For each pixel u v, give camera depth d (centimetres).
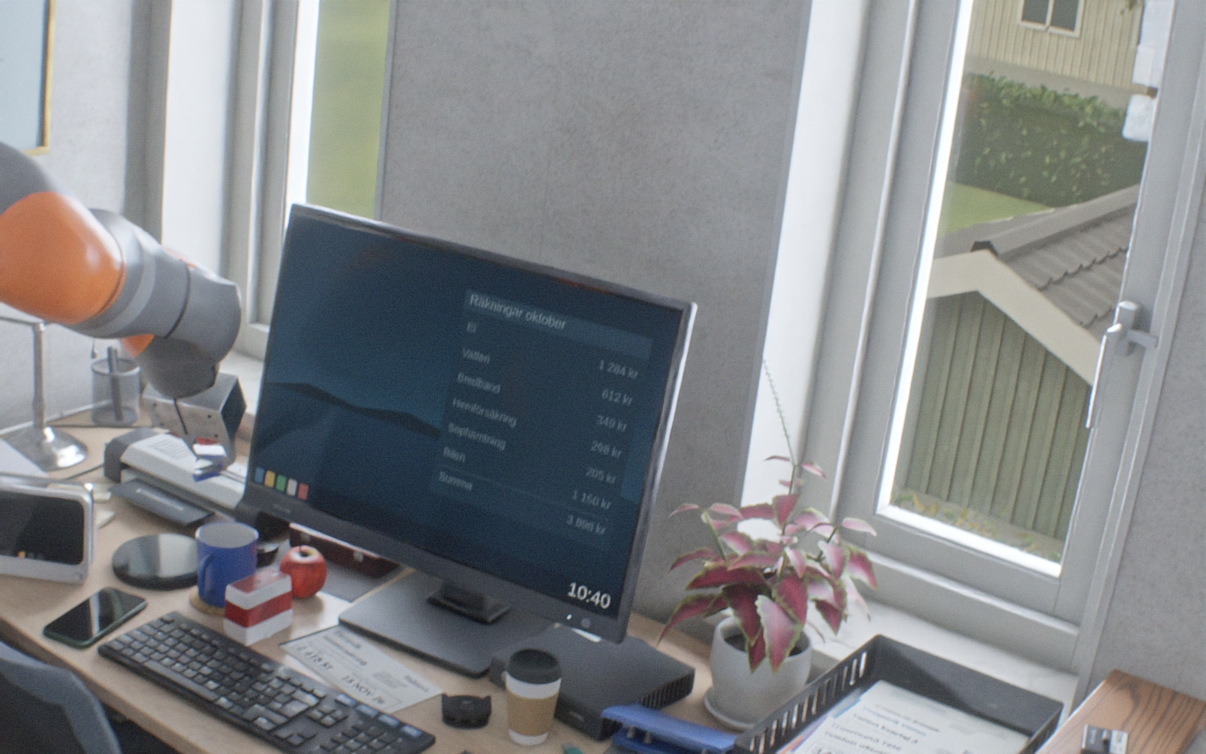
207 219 275.4
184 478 233.4
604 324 187.0
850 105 203.1
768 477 214.2
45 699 173.2
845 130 203.9
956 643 208.7
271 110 272.1
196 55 262.1
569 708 191.2
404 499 201.5
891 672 195.6
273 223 277.6
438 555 199.7
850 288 211.2
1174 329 170.9
